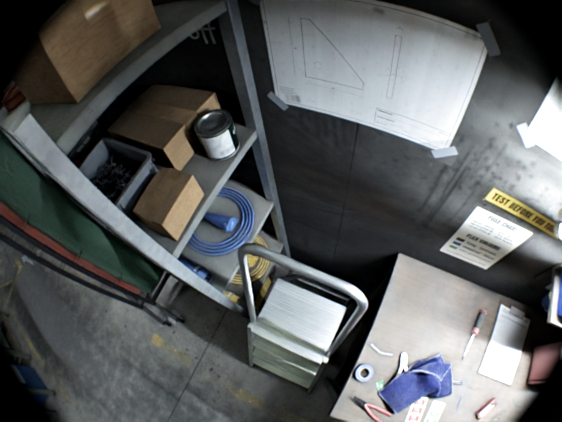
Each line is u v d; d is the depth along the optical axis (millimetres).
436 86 400
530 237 537
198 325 1807
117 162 703
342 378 1403
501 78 303
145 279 1604
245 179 1091
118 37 286
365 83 480
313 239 1296
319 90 552
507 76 292
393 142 579
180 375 1639
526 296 760
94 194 330
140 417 1472
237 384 1596
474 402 673
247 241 994
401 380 758
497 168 458
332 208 967
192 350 1723
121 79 298
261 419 1467
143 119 665
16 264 2203
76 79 255
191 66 643
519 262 644
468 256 777
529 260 605
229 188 1098
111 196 625
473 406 666
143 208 546
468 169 513
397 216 813
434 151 532
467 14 252
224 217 989
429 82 402
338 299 1809
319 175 834
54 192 830
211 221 1015
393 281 950
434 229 769
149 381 1617
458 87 374
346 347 1651
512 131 367
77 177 291
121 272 1369
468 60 319
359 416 738
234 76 574
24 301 1966
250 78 587
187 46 578
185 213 592
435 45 333
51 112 288
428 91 419
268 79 588
